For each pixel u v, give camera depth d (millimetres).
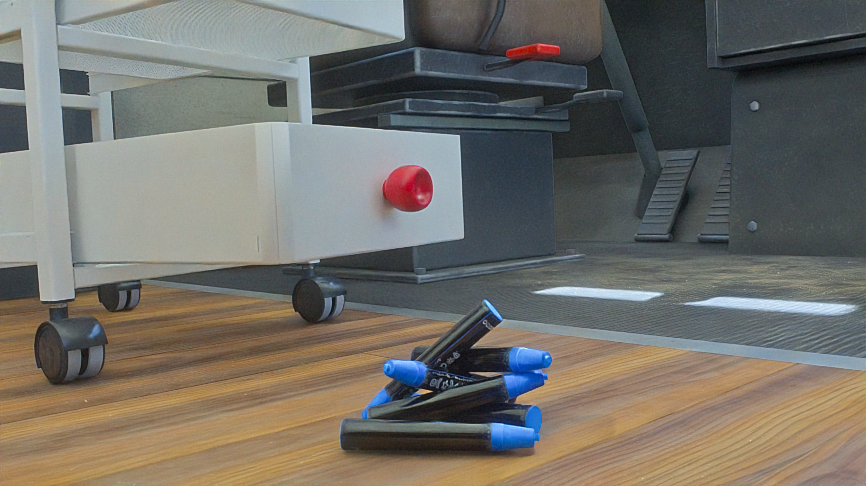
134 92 1631
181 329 874
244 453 430
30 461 430
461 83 1299
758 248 1431
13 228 695
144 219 608
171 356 718
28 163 677
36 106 616
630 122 1892
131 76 910
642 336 703
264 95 1829
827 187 1344
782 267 1213
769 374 550
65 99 996
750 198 1444
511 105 1375
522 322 808
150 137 598
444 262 1306
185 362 688
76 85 1267
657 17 2150
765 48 1363
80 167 642
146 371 657
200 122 1728
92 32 653
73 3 632
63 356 603
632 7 2204
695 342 665
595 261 1455
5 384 628
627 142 2250
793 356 594
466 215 1337
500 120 1378
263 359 687
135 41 689
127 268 681
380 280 1285
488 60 1280
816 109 1359
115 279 671
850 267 1169
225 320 927
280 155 546
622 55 1831
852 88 1316
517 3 1264
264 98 1829
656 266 1315
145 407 538
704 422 447
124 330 884
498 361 452
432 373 447
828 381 523
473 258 1349
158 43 710
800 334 685
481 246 1361
